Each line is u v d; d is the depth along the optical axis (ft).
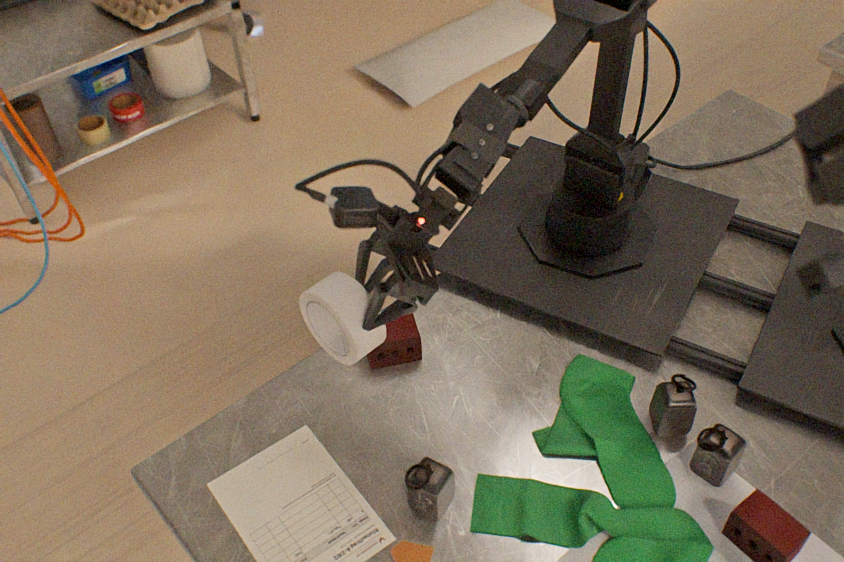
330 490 3.520
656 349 3.888
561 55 3.146
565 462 3.591
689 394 3.546
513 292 4.152
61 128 9.237
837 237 4.367
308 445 3.672
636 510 3.387
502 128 3.018
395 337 3.862
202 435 3.724
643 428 3.692
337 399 3.839
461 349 4.024
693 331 4.072
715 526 3.379
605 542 3.325
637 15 3.242
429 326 4.128
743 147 5.034
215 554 3.343
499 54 10.629
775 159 4.950
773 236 4.436
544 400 3.811
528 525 3.358
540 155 4.888
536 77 3.121
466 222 4.510
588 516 3.370
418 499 3.371
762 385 3.738
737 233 4.531
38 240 8.698
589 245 4.222
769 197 4.723
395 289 3.064
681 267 4.244
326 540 3.369
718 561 3.280
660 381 3.872
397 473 3.570
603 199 4.158
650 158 4.683
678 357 3.957
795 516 3.403
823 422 3.705
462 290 4.289
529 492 3.470
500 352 4.006
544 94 3.110
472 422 3.738
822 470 3.543
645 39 3.594
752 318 4.120
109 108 9.212
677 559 3.220
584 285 4.174
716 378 3.878
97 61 8.346
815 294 2.065
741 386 3.738
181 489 3.543
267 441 3.694
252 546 3.359
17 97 8.492
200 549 3.359
